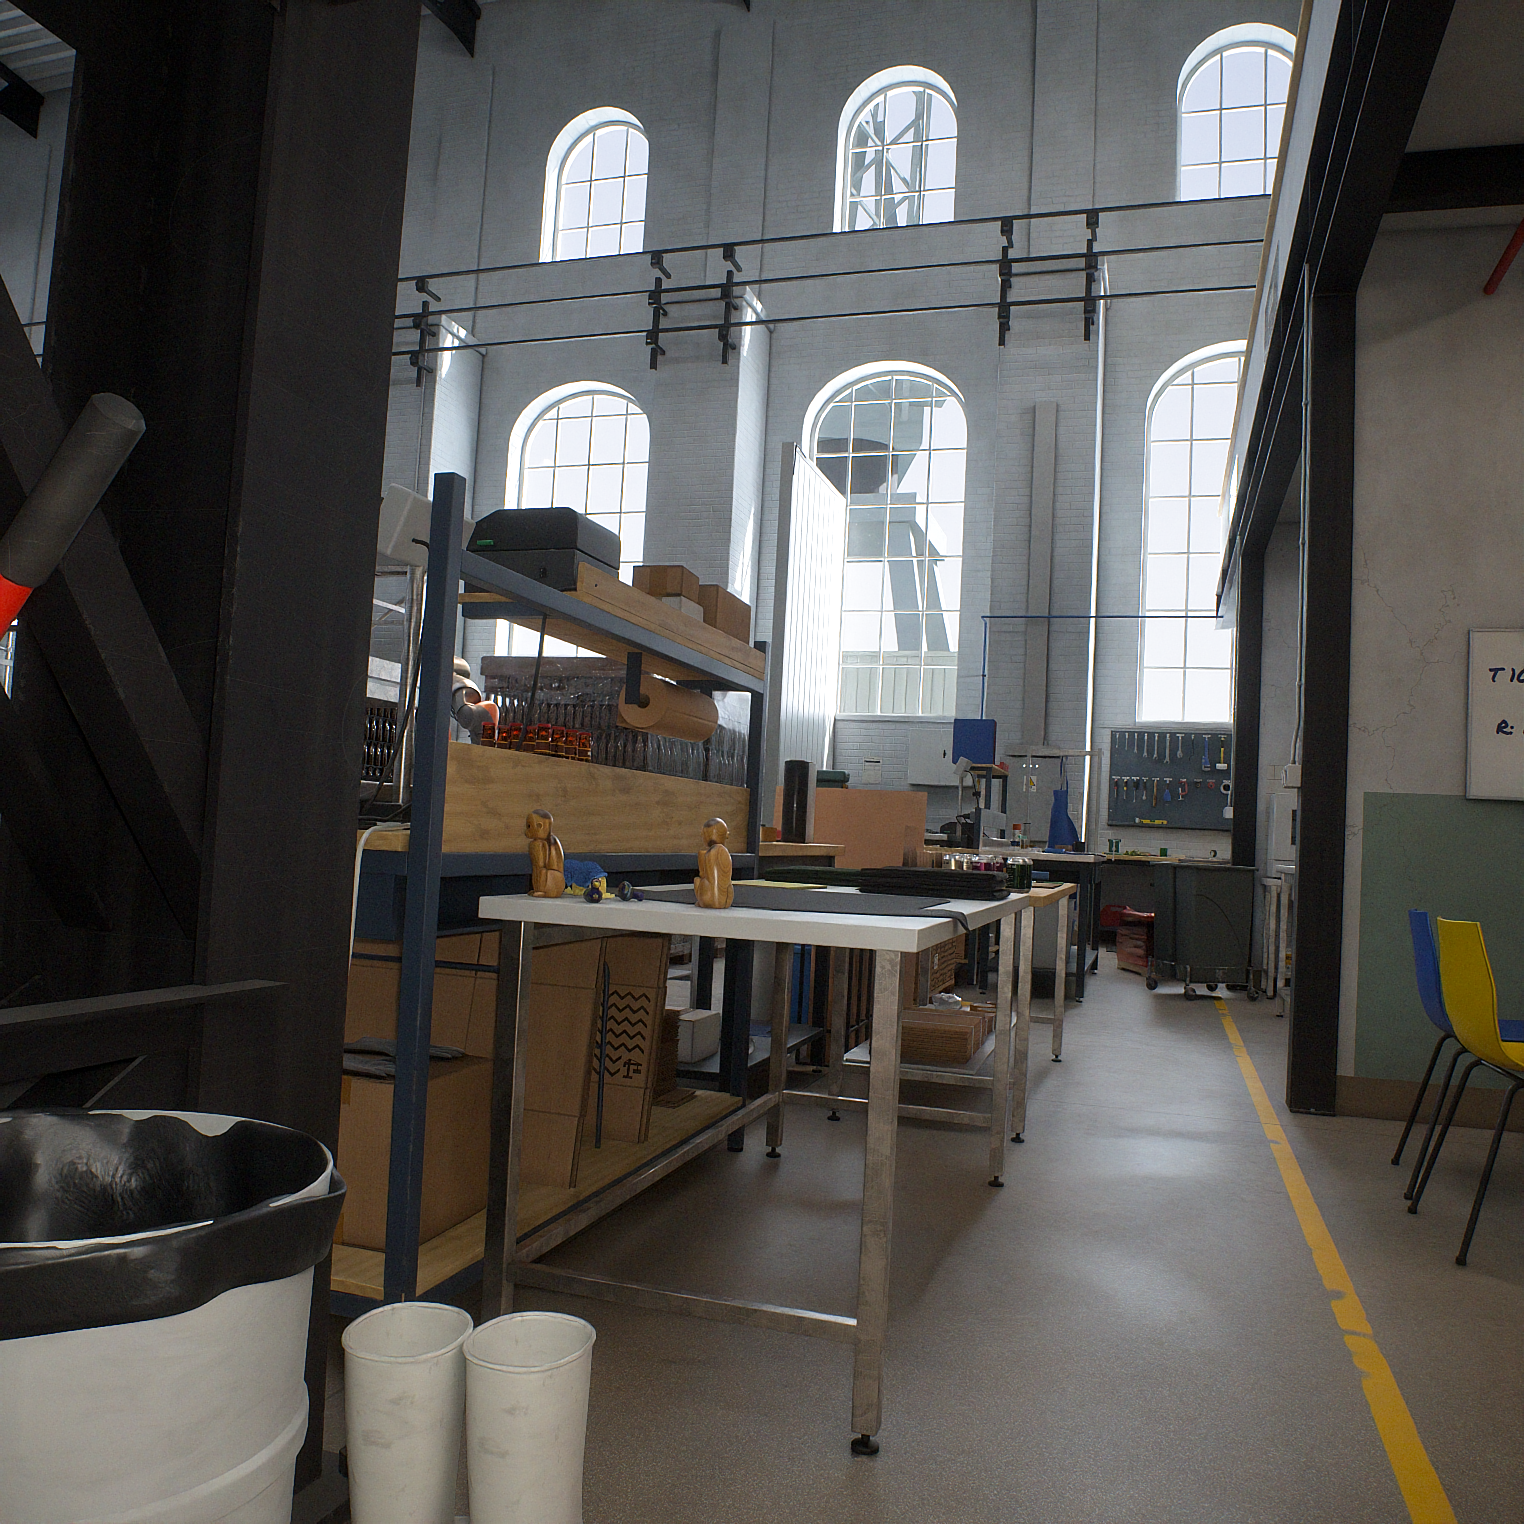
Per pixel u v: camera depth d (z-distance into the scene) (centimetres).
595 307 1521.1
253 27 165.5
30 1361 84.0
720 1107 346.8
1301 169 538.5
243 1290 94.1
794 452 1209.3
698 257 1483.1
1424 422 458.3
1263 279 747.5
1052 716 1225.8
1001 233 1235.7
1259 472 747.1
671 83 1509.3
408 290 1606.5
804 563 1257.8
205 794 144.8
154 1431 88.4
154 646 136.4
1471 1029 300.3
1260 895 873.7
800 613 1250.3
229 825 144.9
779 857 428.4
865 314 1271.2
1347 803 458.8
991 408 1364.1
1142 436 1312.9
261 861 150.4
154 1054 138.3
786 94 1461.8
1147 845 1286.3
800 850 436.7
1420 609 455.1
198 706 160.7
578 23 1555.2
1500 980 439.4
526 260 1555.2
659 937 313.1
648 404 1490.8
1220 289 1169.8
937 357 1386.2
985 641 1265.7
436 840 203.5
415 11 172.9
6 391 117.0
